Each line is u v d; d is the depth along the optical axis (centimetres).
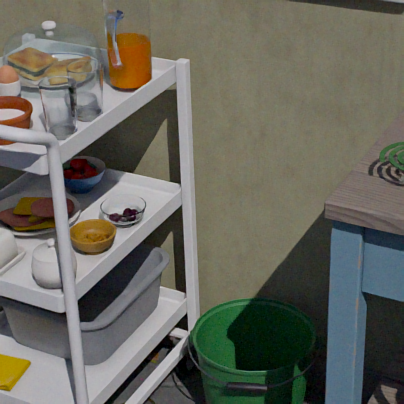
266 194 228.5
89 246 206.0
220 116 224.7
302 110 214.1
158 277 237.5
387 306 226.7
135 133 238.4
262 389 211.5
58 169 177.9
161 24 221.1
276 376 215.1
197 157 233.0
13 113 193.0
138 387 249.7
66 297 191.2
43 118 198.4
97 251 209.7
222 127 225.8
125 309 226.1
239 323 238.1
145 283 228.9
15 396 212.9
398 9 193.9
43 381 221.6
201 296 252.2
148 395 228.8
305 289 235.6
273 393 217.8
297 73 210.6
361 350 170.1
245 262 240.4
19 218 220.2
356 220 152.6
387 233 154.9
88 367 225.3
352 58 203.1
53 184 179.3
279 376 215.5
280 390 218.1
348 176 160.7
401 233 149.9
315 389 247.6
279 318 236.0
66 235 184.6
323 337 239.6
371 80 203.4
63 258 186.8
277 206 228.5
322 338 239.9
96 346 221.3
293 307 233.0
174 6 217.4
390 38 197.3
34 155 177.9
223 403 222.3
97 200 230.5
